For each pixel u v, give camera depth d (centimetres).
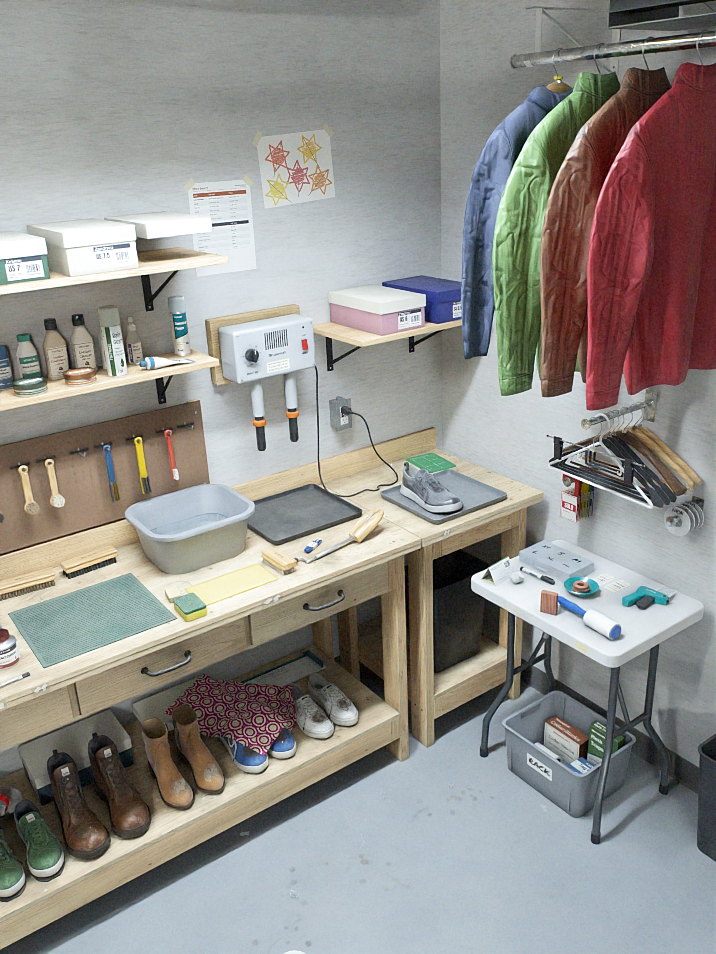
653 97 200.4
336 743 286.9
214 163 261.8
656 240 197.0
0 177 228.2
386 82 288.9
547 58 219.3
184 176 257.5
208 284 272.3
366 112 287.7
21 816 257.7
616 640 245.1
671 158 189.4
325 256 294.8
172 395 276.2
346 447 324.9
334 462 320.8
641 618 255.1
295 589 250.3
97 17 230.7
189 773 276.6
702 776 254.9
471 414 334.1
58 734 280.6
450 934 242.7
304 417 309.4
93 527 272.4
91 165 240.9
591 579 272.6
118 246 220.3
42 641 227.7
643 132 180.9
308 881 261.8
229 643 245.6
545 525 316.1
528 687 345.9
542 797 289.8
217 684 305.4
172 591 246.2
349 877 262.5
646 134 181.2
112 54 235.7
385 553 267.6
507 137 212.7
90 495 266.9
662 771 285.8
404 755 308.5
